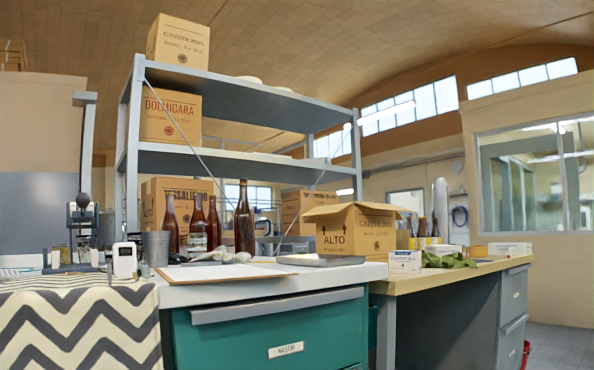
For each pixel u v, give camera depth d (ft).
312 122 6.197
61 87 7.541
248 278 1.838
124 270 1.889
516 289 4.960
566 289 9.225
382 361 2.973
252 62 23.411
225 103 5.112
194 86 4.402
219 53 21.757
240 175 5.678
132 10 15.903
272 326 2.126
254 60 23.187
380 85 27.763
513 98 10.281
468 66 20.884
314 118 5.976
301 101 5.165
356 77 26.718
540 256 9.990
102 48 18.501
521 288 5.141
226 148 35.071
